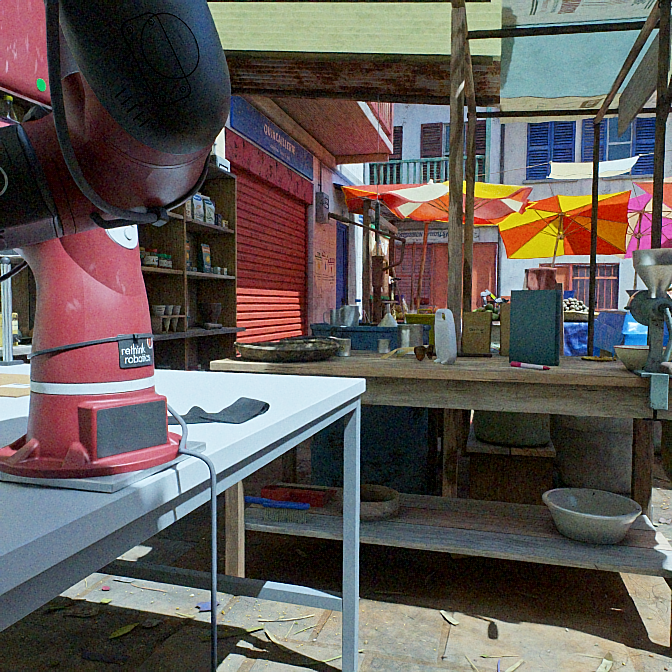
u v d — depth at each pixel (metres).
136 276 0.701
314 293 7.226
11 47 0.618
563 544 1.905
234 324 4.277
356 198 7.544
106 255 0.672
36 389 0.666
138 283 0.704
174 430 0.909
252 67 3.670
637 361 1.739
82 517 0.548
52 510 0.559
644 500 2.187
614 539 1.900
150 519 0.667
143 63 0.328
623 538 1.931
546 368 1.772
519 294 1.970
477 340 2.288
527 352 1.960
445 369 1.788
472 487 2.522
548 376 1.701
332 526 2.041
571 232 10.335
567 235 9.944
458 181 2.415
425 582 2.114
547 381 1.703
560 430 2.728
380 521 2.091
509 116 3.735
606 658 1.673
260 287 5.834
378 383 1.868
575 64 2.831
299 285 6.979
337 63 3.448
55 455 0.651
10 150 0.382
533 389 1.750
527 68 2.913
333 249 8.016
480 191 5.340
